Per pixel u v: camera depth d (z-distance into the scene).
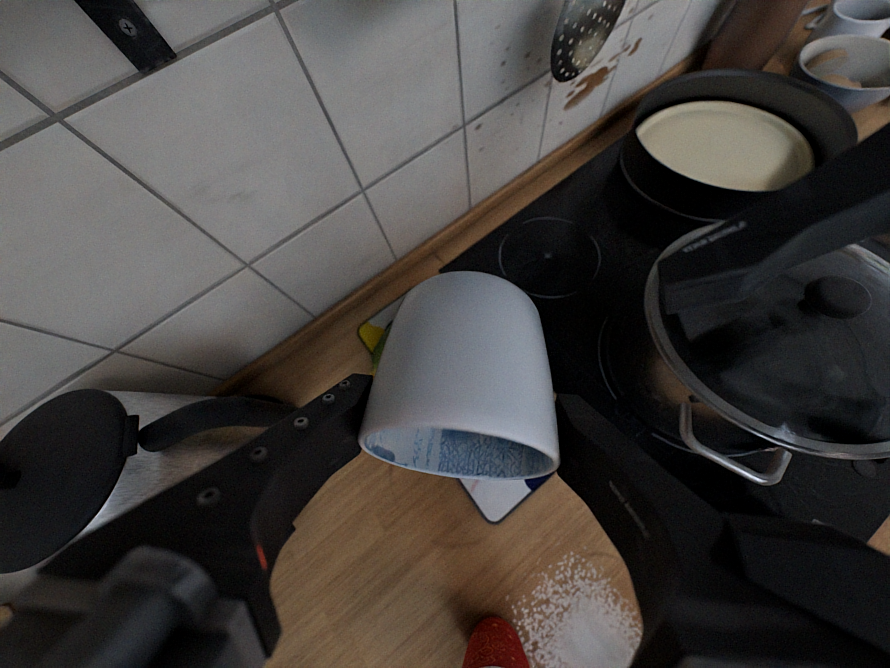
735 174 0.427
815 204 0.072
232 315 0.341
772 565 0.060
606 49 0.408
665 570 0.069
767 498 0.289
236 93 0.212
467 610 0.290
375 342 0.418
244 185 0.256
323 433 0.098
